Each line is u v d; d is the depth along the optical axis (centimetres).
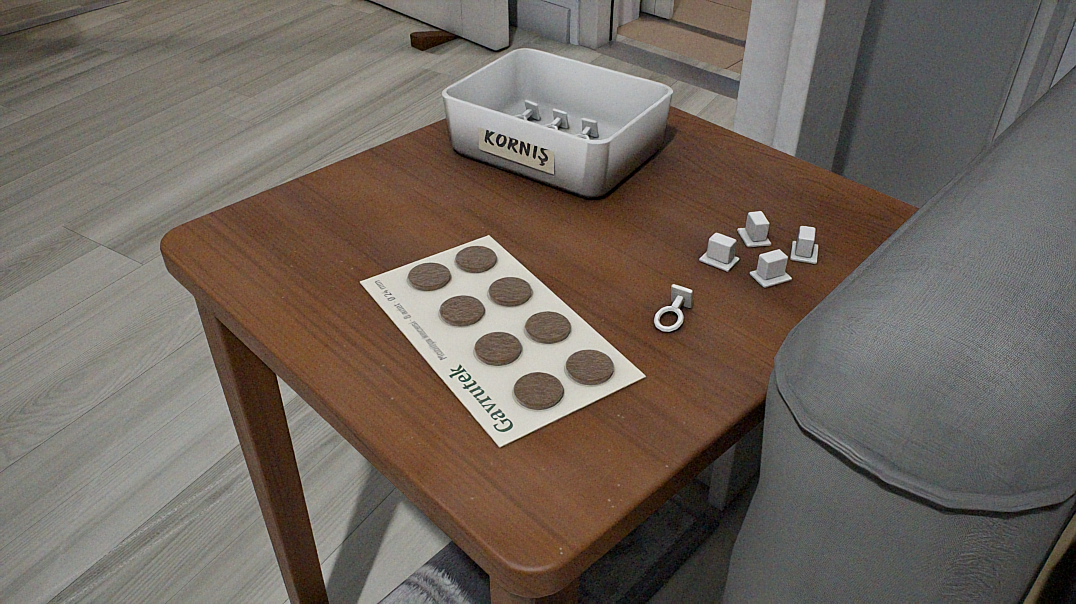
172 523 92.8
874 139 89.4
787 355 29.7
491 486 38.5
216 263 51.6
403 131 161.6
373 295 49.0
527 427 41.1
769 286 49.7
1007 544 26.4
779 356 30.3
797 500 29.3
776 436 29.4
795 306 48.4
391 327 47.0
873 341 27.3
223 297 49.1
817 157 70.4
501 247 52.6
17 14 208.2
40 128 162.9
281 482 66.0
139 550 90.1
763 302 48.6
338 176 59.5
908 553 27.2
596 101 63.7
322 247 52.9
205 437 102.3
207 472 98.2
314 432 102.9
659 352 45.4
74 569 88.4
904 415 26.1
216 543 90.8
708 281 50.2
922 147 105.3
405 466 39.5
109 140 159.2
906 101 92.6
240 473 98.1
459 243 53.2
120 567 88.6
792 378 28.8
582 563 36.7
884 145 93.0
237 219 55.3
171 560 89.2
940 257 29.6
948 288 28.2
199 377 110.3
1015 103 126.7
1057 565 59.1
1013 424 25.2
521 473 39.1
